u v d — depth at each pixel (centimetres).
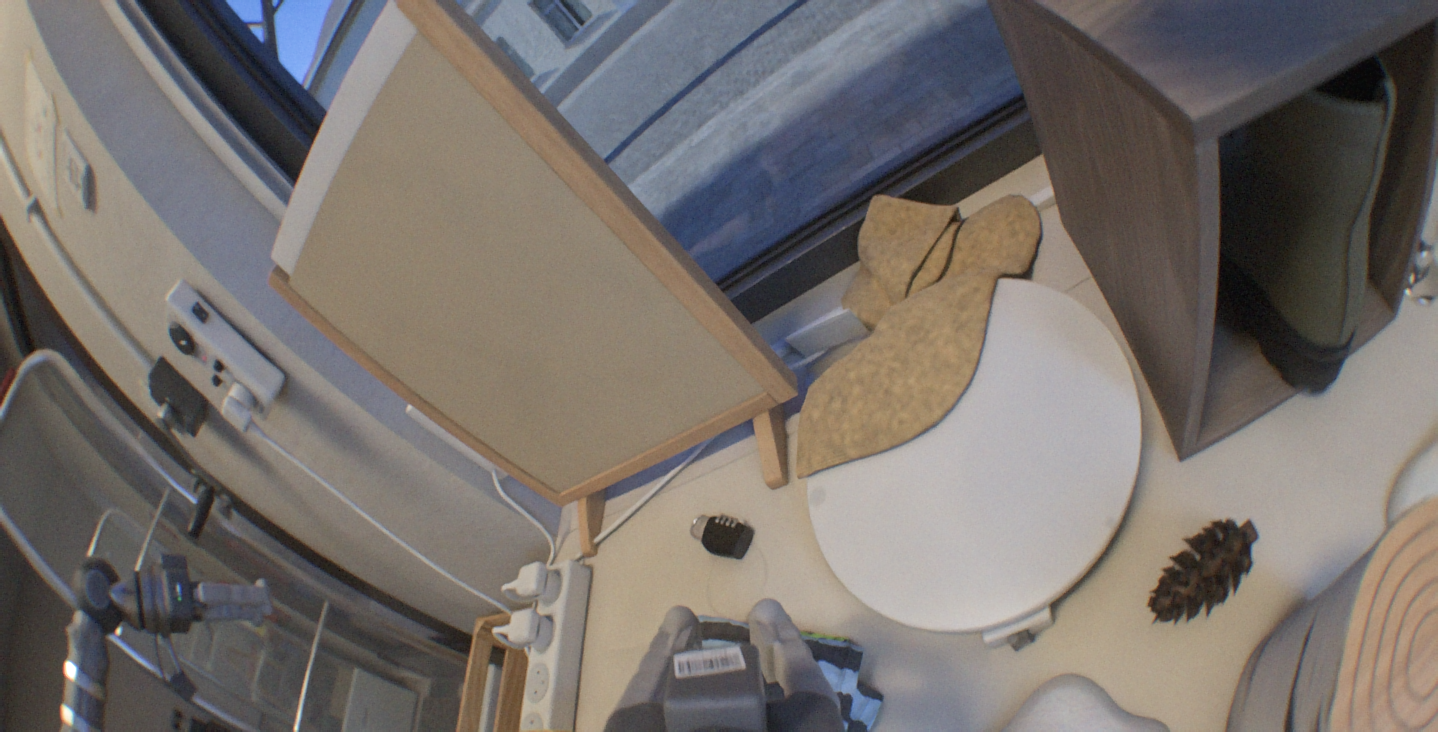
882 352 40.3
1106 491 24.2
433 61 26.7
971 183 49.9
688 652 16.8
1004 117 46.4
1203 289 15.7
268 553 63.8
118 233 28.4
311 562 86.1
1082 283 36.8
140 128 26.1
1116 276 28.7
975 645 28.3
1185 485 23.9
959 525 29.5
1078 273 37.5
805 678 20.1
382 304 40.2
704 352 44.0
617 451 53.8
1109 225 26.1
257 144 42.1
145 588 21.9
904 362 38.4
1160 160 15.1
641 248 36.7
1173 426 24.6
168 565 26.4
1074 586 26.1
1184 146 12.6
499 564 72.4
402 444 51.8
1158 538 23.7
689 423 50.5
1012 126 45.4
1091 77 18.6
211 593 28.6
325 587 71.6
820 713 15.5
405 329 42.2
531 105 29.2
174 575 25.4
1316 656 7.1
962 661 28.2
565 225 35.6
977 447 31.5
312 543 77.3
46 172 17.9
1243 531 17.3
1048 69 24.4
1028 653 25.8
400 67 26.6
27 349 40.6
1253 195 18.5
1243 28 10.6
